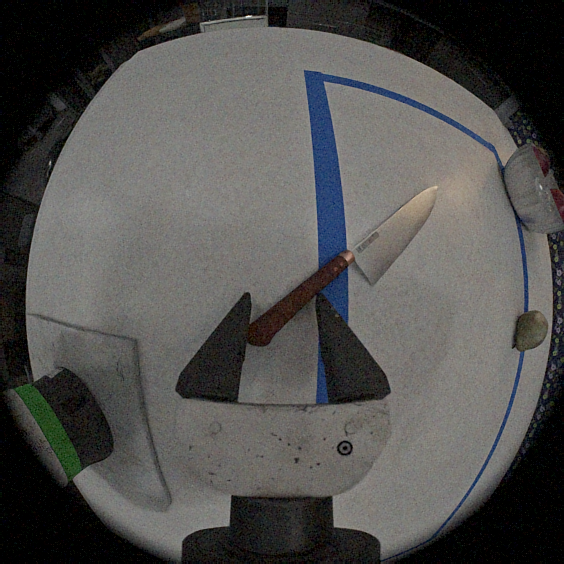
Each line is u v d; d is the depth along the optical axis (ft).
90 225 0.637
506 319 0.708
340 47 0.818
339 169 0.704
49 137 3.224
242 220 0.669
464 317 0.689
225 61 0.748
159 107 0.699
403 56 0.877
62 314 0.597
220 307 0.644
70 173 0.648
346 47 0.823
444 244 0.707
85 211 0.640
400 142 0.740
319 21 1.791
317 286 0.596
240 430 0.276
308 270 0.667
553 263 0.781
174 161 0.676
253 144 0.696
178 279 0.643
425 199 0.704
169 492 0.554
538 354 0.721
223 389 0.357
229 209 0.670
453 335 0.679
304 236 0.675
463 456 0.632
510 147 0.884
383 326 0.666
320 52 0.793
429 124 0.775
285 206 0.680
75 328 0.565
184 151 0.681
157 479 0.523
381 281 0.677
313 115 0.724
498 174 0.800
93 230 0.637
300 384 0.637
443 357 0.669
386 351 0.659
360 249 0.649
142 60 0.745
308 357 0.645
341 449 0.246
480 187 0.762
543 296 0.761
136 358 0.597
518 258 0.750
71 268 0.617
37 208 2.333
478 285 0.706
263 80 0.736
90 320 0.608
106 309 0.618
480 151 0.802
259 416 0.297
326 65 0.776
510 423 0.664
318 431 0.275
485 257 0.722
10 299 1.506
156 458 0.568
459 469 0.623
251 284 0.654
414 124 0.763
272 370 0.636
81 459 0.327
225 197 0.673
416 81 0.828
